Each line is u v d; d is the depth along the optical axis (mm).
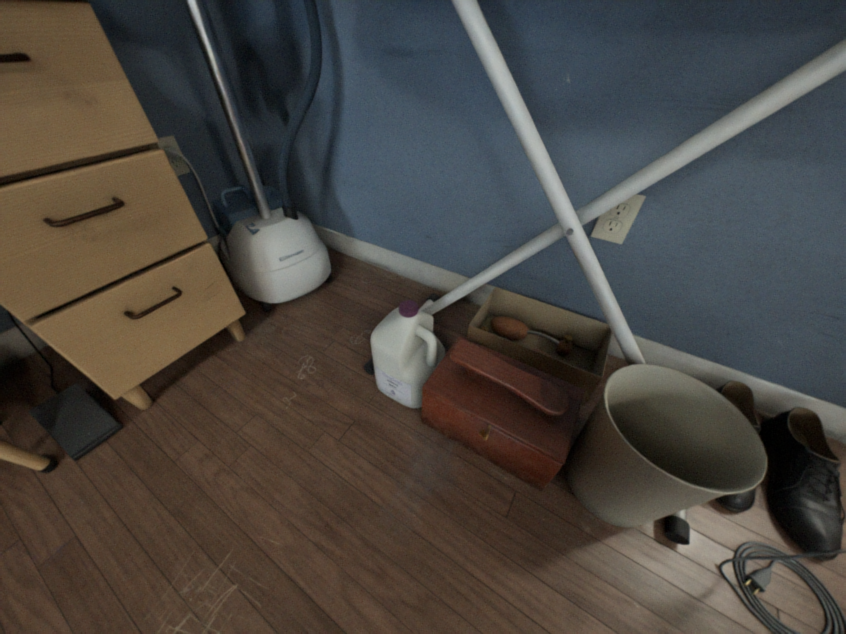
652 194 651
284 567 552
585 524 600
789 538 584
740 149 549
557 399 582
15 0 406
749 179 564
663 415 592
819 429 667
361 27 765
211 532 590
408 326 659
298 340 947
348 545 575
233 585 534
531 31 605
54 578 541
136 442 716
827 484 594
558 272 861
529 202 794
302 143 1089
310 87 784
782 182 545
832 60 308
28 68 432
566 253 819
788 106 495
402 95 808
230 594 526
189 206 661
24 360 890
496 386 652
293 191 1266
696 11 489
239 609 512
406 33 721
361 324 997
